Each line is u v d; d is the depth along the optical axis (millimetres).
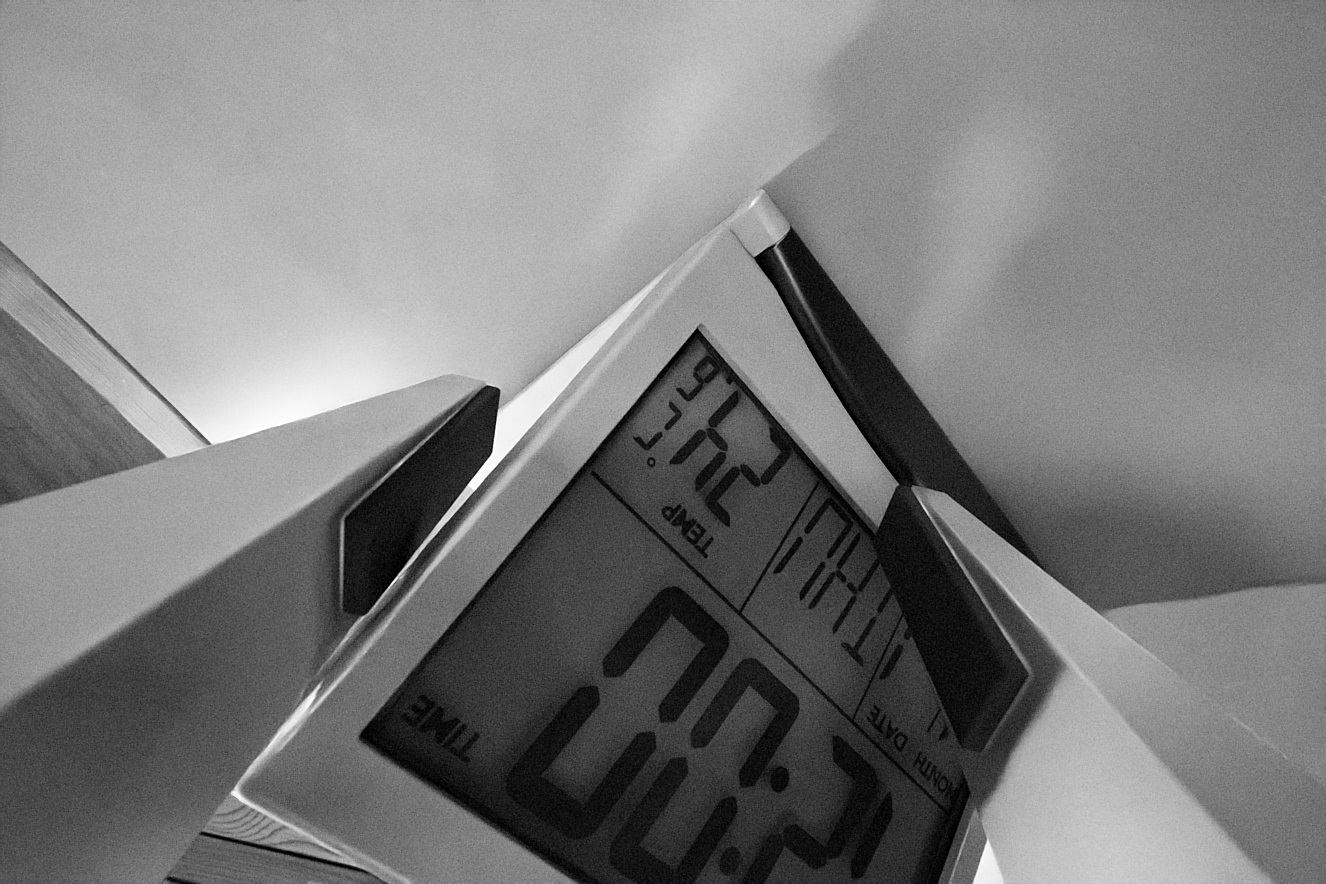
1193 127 62
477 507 55
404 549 55
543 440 58
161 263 105
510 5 70
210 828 1136
